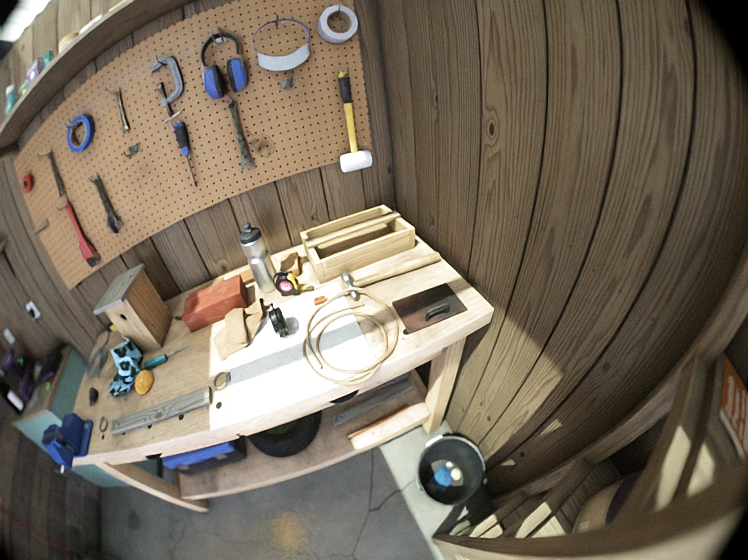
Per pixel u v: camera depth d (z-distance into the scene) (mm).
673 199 137
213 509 914
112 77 328
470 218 613
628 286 249
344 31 558
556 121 284
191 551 704
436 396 898
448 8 339
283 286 711
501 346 639
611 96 170
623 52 110
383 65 698
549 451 492
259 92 591
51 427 263
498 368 675
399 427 996
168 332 692
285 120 672
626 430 230
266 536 837
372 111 774
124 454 391
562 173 318
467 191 586
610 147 212
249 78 553
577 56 183
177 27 353
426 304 637
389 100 752
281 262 829
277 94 615
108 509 715
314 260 732
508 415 668
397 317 627
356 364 540
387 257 813
